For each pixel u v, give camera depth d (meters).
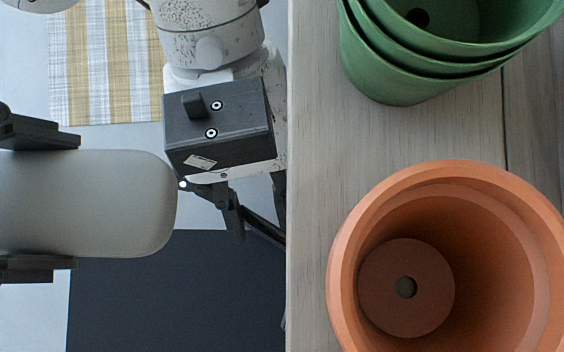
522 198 0.249
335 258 0.240
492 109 0.350
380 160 0.341
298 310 0.325
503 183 0.249
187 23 0.423
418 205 0.277
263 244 0.665
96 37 0.695
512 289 0.278
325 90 0.346
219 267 0.659
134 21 0.701
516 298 0.275
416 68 0.266
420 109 0.347
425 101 0.348
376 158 0.341
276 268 0.662
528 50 0.357
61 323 0.644
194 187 0.535
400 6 0.311
